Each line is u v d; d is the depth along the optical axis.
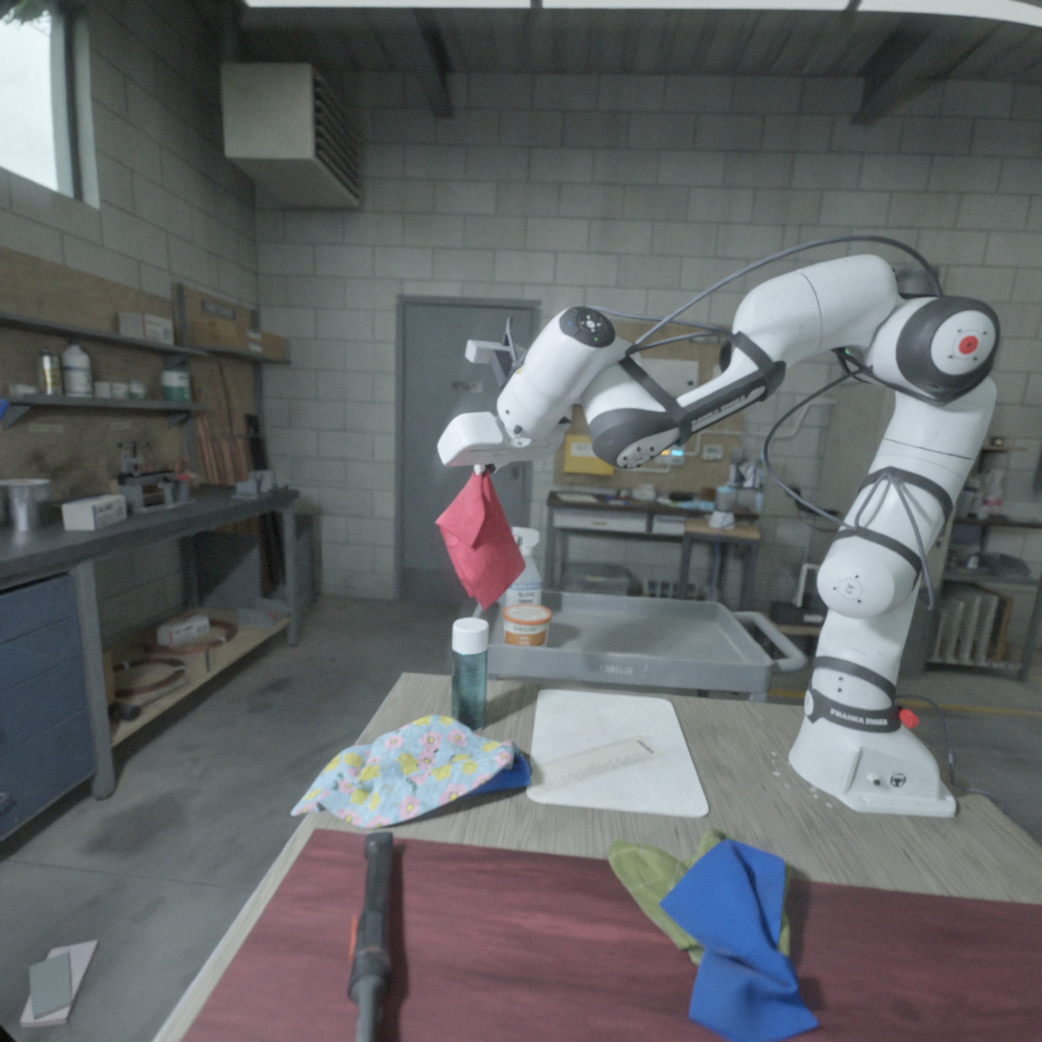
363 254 3.454
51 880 1.482
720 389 0.652
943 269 3.223
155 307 2.669
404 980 0.504
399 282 3.470
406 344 3.552
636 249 3.329
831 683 0.807
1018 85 3.023
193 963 1.285
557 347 0.627
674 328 3.340
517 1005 0.488
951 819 0.766
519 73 3.200
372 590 3.869
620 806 0.748
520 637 1.239
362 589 3.873
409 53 2.717
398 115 3.290
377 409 3.629
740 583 3.159
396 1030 0.463
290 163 2.683
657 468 3.504
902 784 0.789
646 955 0.540
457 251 3.409
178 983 1.238
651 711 1.006
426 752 0.805
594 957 0.535
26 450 2.083
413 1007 0.481
